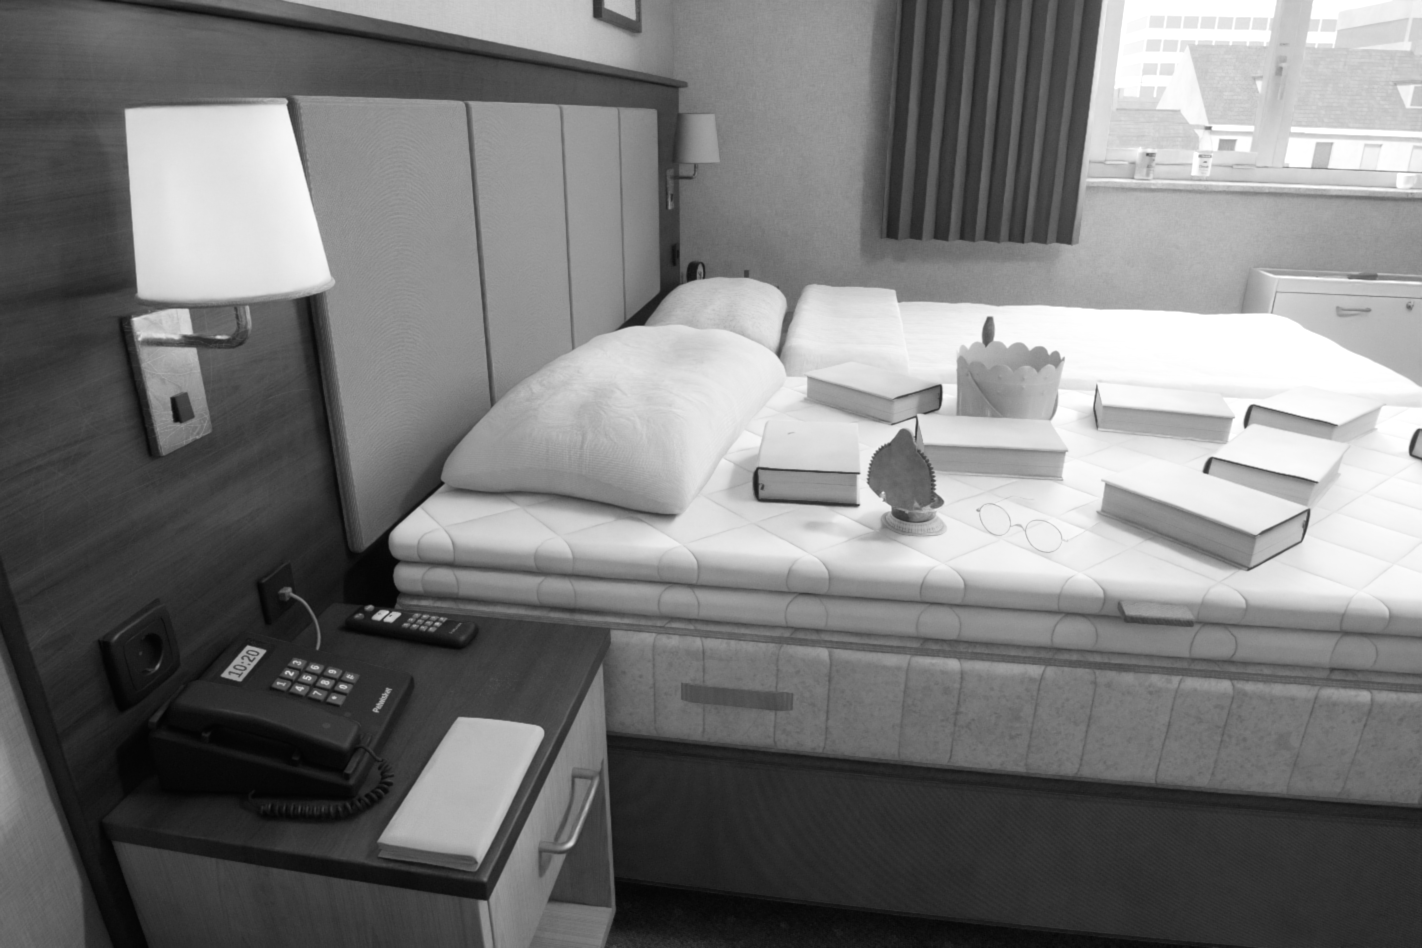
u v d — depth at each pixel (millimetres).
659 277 3084
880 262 3471
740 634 1175
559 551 1174
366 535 1258
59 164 747
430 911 802
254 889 832
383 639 1134
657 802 1286
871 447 1514
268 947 861
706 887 1333
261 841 810
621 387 1359
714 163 3147
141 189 745
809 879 1294
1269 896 1182
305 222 812
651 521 1237
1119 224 3283
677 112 3334
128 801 854
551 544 1180
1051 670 1116
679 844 1308
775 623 1162
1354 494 1325
